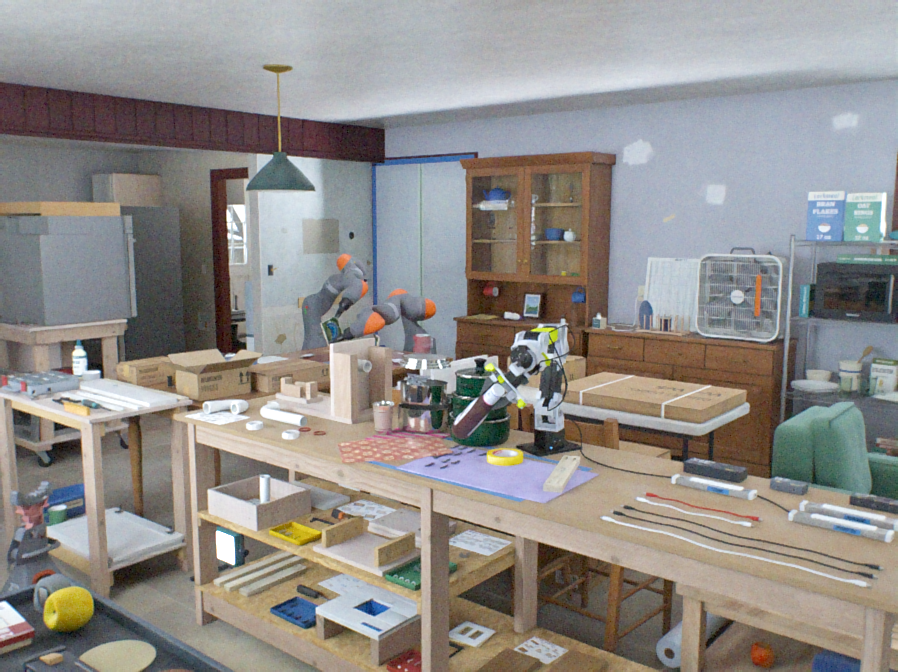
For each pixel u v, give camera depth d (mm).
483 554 2813
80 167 9537
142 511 4471
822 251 5184
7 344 5956
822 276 4706
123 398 3711
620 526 2018
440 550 2479
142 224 8548
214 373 3910
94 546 3474
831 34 3675
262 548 4075
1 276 5671
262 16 3354
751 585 1837
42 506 3322
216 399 3921
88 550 3639
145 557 3625
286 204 6849
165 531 3811
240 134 6255
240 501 3066
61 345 6061
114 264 5643
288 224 6884
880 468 3488
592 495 2246
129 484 5066
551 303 6495
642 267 5978
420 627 2822
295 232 6949
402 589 2546
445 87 5132
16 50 4023
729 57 4191
